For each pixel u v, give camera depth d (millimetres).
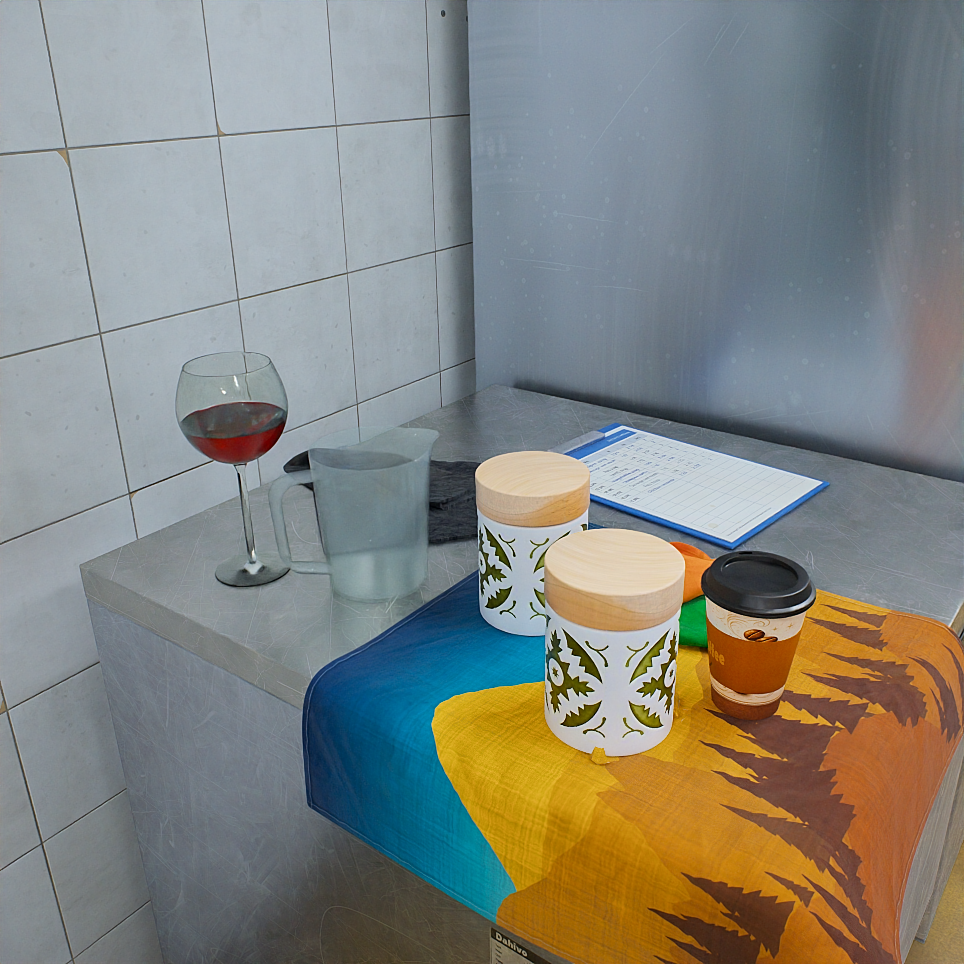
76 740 1190
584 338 1444
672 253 1312
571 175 1366
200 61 1115
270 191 1239
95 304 1079
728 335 1303
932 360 1155
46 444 1069
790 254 1216
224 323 1228
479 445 1297
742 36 1163
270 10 1176
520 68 1359
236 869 1017
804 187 1178
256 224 1233
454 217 1548
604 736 703
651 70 1245
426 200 1484
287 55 1212
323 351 1380
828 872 611
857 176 1137
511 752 713
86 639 1168
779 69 1150
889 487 1147
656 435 1305
